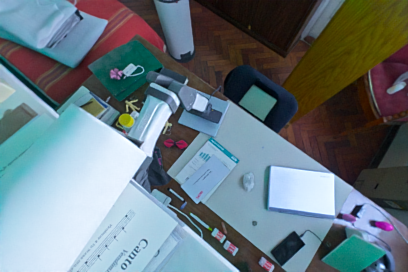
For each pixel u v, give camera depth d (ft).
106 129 0.489
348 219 2.169
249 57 5.629
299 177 2.341
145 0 6.096
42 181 0.419
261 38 5.598
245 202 2.314
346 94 5.373
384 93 3.731
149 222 0.684
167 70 2.650
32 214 0.405
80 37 3.343
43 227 0.416
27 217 0.400
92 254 0.635
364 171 4.398
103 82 2.487
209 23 5.909
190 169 2.384
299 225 2.258
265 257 2.180
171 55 5.546
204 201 2.293
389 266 2.106
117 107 2.605
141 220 0.684
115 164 0.517
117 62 2.558
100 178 0.491
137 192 0.715
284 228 2.248
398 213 3.392
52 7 2.989
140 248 0.653
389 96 3.704
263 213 2.286
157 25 5.866
